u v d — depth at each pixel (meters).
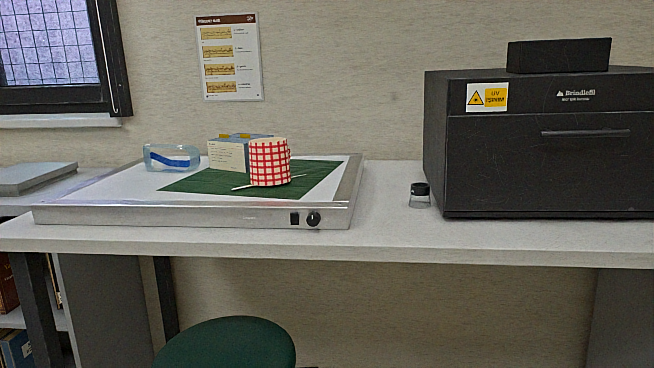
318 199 0.886
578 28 1.215
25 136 1.537
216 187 0.994
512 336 1.488
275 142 0.959
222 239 0.822
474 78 0.790
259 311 1.598
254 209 0.858
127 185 1.042
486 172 0.824
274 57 1.348
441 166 0.873
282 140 0.971
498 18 1.235
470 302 1.476
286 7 1.305
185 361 1.021
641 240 0.750
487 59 1.268
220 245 0.810
